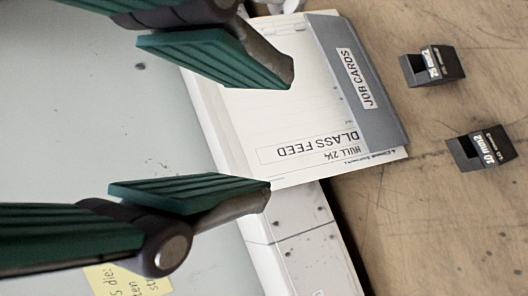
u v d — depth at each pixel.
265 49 0.076
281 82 0.091
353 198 0.379
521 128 0.206
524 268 0.220
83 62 0.358
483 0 0.200
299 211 0.350
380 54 0.292
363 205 0.367
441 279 0.294
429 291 0.310
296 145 0.275
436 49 0.216
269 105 0.279
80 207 0.062
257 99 0.278
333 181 0.402
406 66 0.234
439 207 0.281
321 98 0.287
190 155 0.382
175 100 0.396
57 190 0.308
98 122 0.346
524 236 0.218
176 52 0.069
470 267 0.264
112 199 0.329
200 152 0.389
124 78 0.375
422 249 0.308
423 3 0.240
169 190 0.068
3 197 0.283
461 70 0.229
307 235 0.345
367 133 0.267
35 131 0.314
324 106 0.286
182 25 0.062
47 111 0.325
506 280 0.235
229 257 0.365
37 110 0.320
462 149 0.214
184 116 0.394
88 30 0.371
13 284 0.263
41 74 0.332
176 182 0.079
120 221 0.057
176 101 0.396
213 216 0.069
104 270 0.303
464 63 0.228
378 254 0.365
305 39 0.297
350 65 0.284
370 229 0.367
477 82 0.224
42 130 0.317
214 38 0.060
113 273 0.306
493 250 0.242
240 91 0.277
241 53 0.068
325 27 0.287
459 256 0.272
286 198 0.348
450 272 0.284
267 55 0.078
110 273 0.305
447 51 0.224
